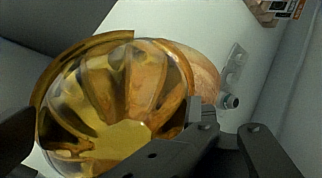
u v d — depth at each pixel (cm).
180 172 7.7
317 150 39.7
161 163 7.0
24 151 11.4
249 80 46.6
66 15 23.7
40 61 23.2
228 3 43.0
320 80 47.0
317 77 47.7
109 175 6.4
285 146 42.2
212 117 12.4
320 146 39.8
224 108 38.9
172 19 34.3
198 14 37.8
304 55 51.8
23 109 11.3
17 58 22.0
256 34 48.8
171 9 34.2
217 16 40.9
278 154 8.6
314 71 48.8
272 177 7.5
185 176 8.0
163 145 7.9
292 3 46.4
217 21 40.8
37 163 22.8
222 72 40.8
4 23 20.4
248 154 8.6
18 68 22.0
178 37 34.9
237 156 9.7
